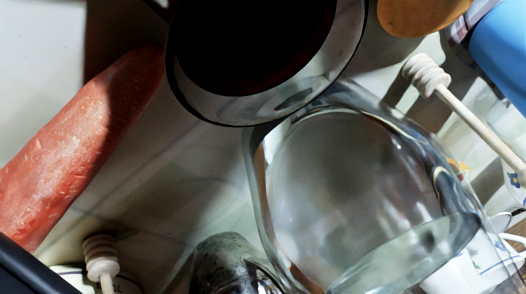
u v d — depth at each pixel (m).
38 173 0.195
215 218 0.340
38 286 0.060
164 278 0.377
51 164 0.194
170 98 0.235
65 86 0.204
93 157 0.197
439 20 0.253
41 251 0.285
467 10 0.278
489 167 0.493
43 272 0.062
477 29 0.287
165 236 0.330
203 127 0.261
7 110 0.201
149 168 0.268
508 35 0.268
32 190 0.197
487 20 0.281
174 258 0.360
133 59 0.186
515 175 0.449
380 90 0.305
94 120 0.188
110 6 0.185
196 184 0.299
